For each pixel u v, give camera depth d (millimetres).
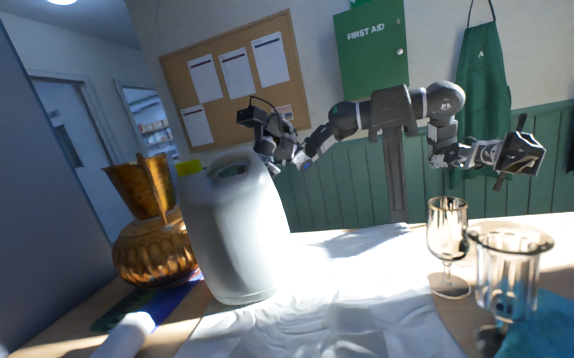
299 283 438
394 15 1161
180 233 480
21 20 1919
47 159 527
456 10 1214
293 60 1461
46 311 491
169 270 463
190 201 354
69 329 454
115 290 555
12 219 462
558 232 420
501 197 1449
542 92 1239
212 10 1493
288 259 408
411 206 1599
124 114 2684
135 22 1637
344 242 540
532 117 1284
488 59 1203
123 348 323
